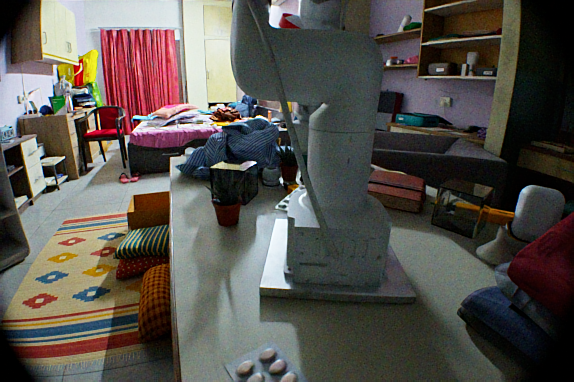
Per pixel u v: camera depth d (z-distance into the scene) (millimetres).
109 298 1285
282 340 262
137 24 5551
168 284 1211
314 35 278
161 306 1046
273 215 530
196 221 502
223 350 249
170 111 3645
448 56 2284
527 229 384
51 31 2730
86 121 3602
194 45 5956
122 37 5390
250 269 370
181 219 509
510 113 1374
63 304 1213
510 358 226
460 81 2225
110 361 961
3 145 1921
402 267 376
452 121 2358
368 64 280
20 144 2146
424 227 489
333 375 226
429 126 2152
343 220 316
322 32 282
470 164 1111
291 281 327
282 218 518
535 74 1373
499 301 242
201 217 518
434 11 2118
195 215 526
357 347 254
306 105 596
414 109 2749
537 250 234
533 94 1416
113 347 1020
